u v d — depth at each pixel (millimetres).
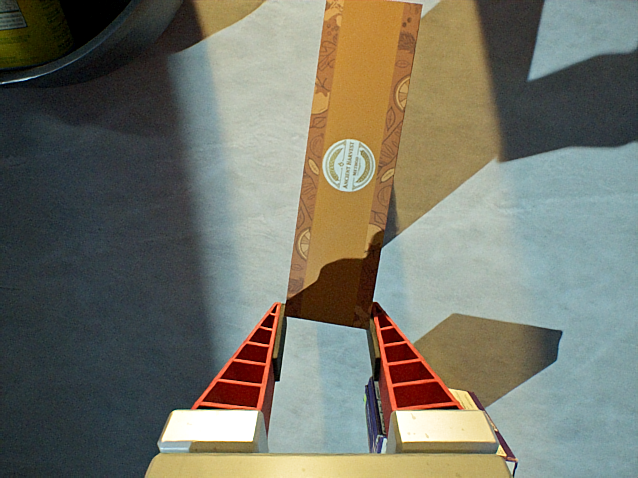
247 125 265
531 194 256
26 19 196
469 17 245
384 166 137
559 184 254
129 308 290
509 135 252
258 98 262
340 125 136
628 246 256
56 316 296
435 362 277
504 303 267
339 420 289
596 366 268
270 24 255
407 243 267
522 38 244
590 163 251
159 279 285
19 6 191
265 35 256
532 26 243
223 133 267
